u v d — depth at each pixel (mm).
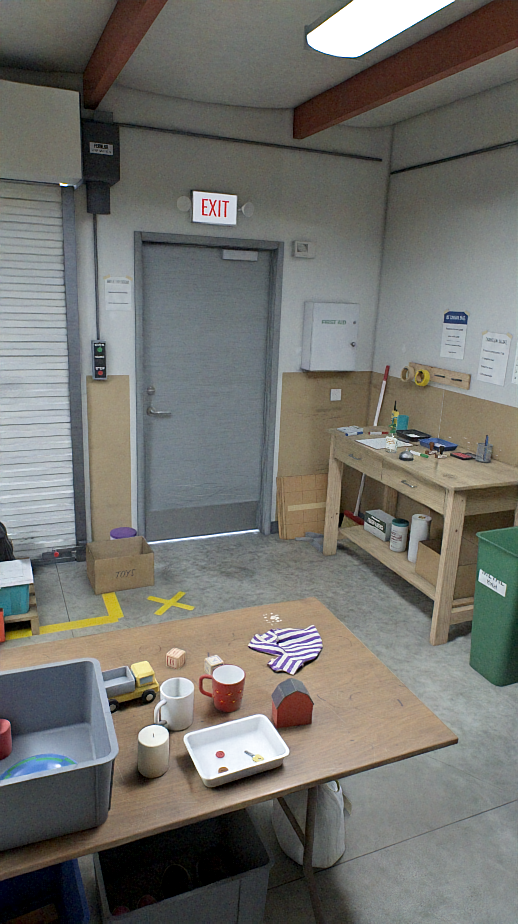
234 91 3502
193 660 1796
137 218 3774
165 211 3826
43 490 3948
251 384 4430
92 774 1187
